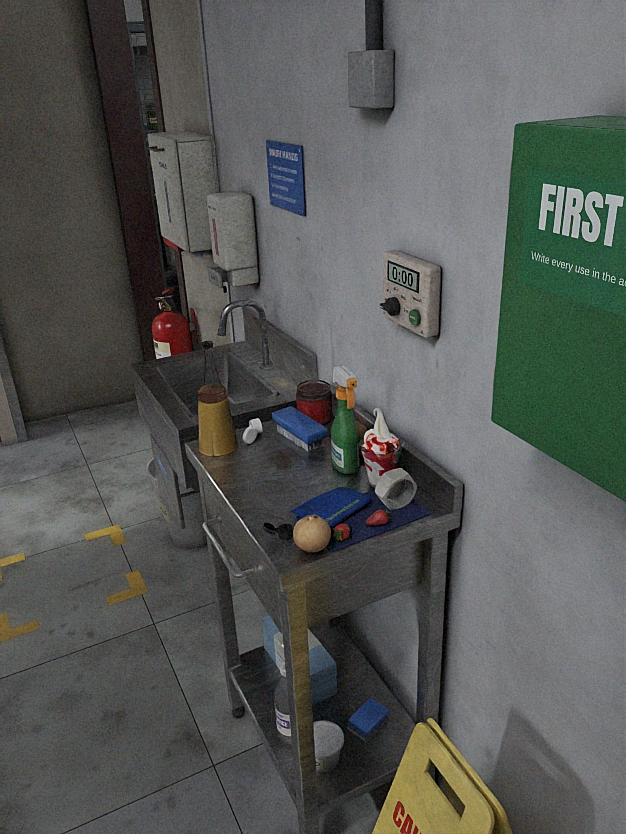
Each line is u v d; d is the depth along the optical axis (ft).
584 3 2.729
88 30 10.389
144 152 11.246
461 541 4.479
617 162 2.229
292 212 5.587
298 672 4.333
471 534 4.354
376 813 5.628
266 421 5.843
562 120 2.608
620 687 3.469
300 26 4.765
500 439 3.863
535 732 4.238
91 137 10.964
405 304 4.194
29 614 7.884
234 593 8.050
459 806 4.490
